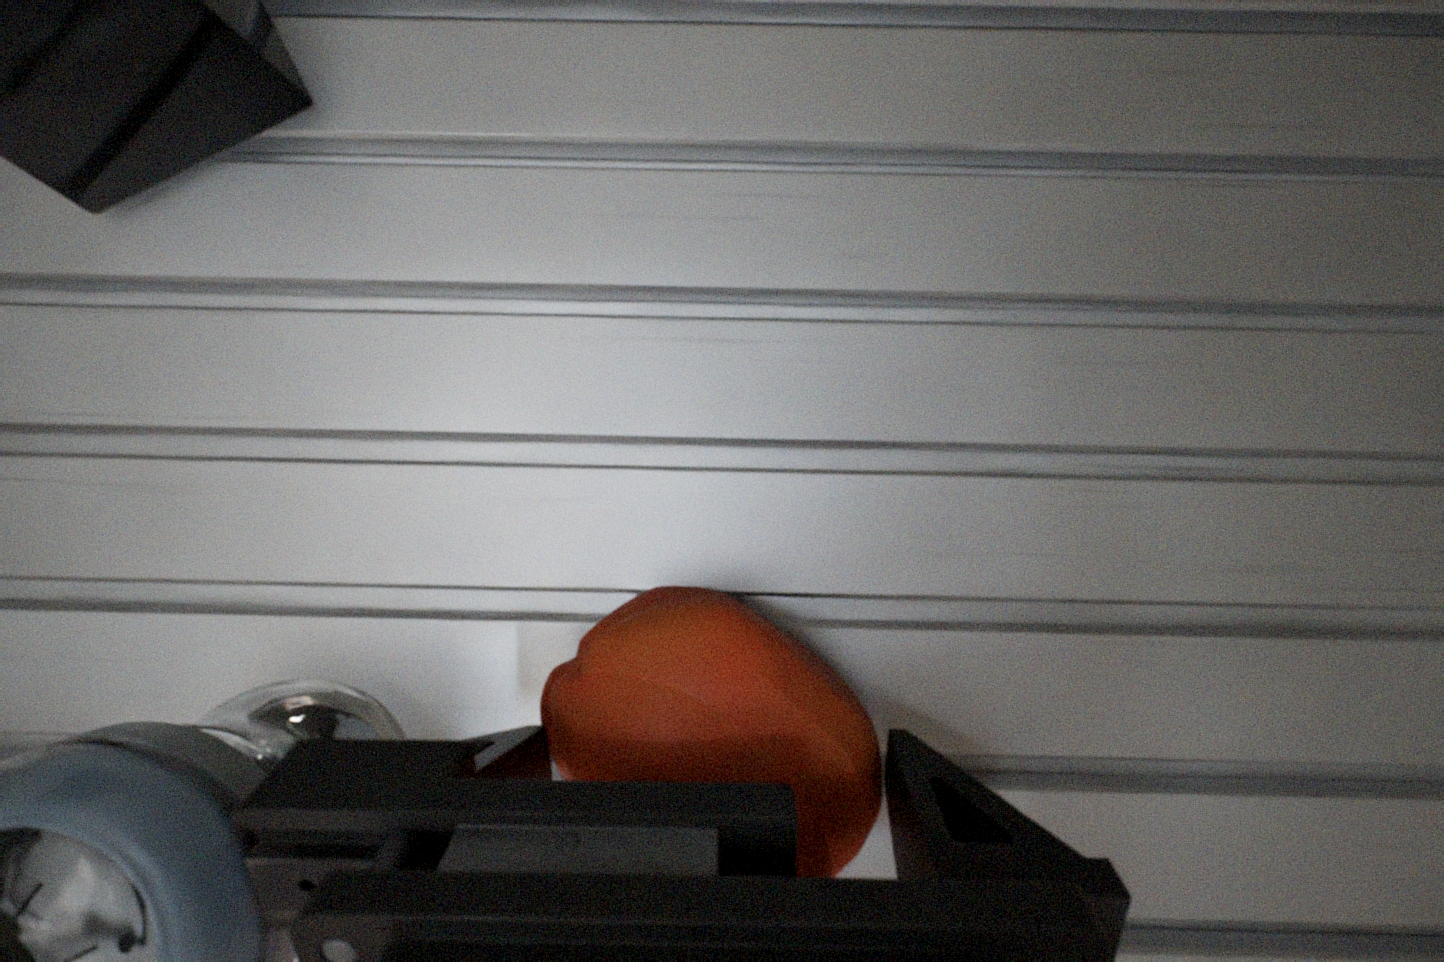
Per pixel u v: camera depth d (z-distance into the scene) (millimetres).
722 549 212
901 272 215
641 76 218
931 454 225
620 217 216
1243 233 215
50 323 216
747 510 212
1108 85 218
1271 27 227
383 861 99
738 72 218
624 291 218
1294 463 224
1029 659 210
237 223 217
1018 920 84
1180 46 218
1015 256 215
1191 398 213
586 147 222
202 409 214
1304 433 213
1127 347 214
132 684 211
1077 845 208
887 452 225
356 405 214
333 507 213
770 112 218
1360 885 207
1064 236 216
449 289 219
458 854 97
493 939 86
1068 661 210
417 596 224
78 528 213
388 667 211
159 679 211
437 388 214
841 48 218
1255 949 208
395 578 212
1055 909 85
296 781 108
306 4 226
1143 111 217
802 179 217
